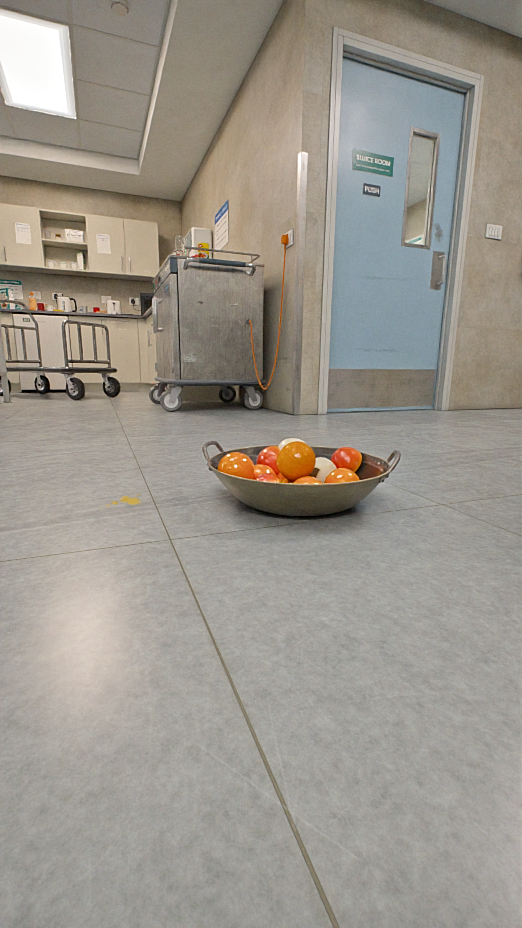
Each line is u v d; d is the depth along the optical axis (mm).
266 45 2748
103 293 5405
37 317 4683
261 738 342
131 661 430
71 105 3747
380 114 2595
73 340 4883
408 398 3117
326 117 2422
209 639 466
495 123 2813
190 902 236
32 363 4760
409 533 774
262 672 416
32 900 237
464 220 2878
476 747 335
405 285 2909
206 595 556
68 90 3544
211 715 364
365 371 2941
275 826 276
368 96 2546
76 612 515
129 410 2963
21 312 4628
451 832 273
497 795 298
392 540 742
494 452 1555
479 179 2861
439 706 376
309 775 311
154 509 893
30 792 297
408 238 6046
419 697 386
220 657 437
